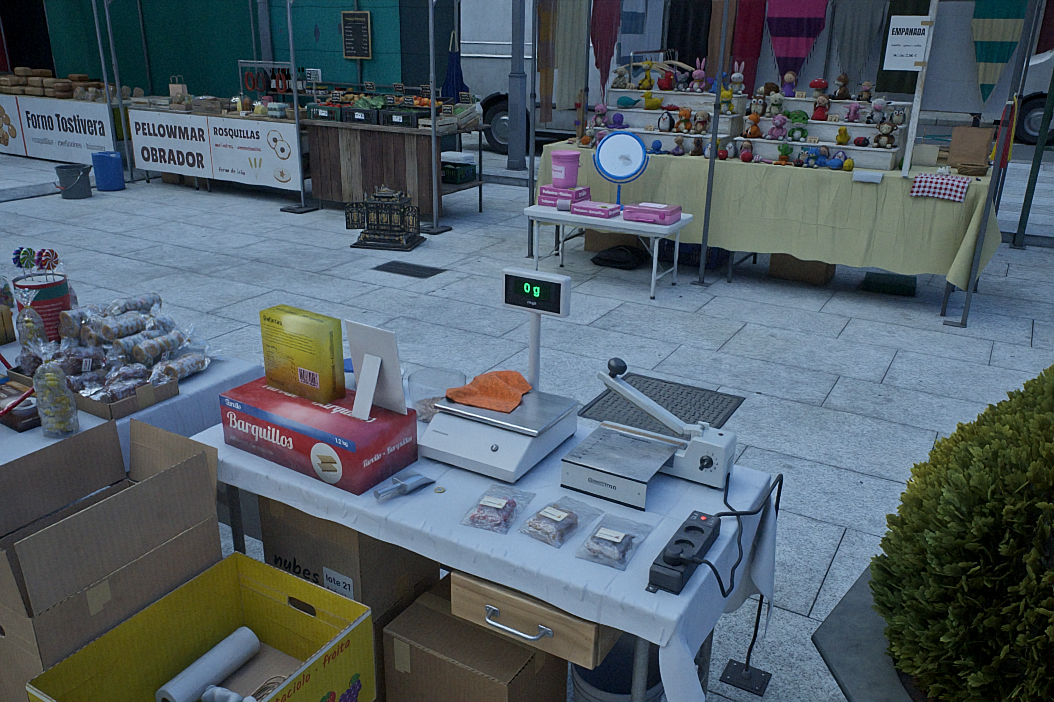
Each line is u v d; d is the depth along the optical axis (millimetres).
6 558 1517
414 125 7427
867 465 3550
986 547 1509
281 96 10981
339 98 8116
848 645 1817
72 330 2501
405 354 4669
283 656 1980
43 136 10088
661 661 1518
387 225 6872
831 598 2712
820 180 5505
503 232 7474
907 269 5401
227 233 7285
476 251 6837
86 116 9591
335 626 1863
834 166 5465
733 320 5296
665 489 1903
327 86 10545
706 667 2135
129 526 1725
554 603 1610
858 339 5006
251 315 5255
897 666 1732
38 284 2504
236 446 2058
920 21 4913
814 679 2372
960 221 5170
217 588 1940
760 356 4718
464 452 1956
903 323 5291
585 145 6287
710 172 5762
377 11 9856
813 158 5540
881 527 3107
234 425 2037
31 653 1621
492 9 10755
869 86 5768
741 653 2467
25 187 8648
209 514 1899
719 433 1911
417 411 2236
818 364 4617
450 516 1786
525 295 2094
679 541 1648
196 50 11492
